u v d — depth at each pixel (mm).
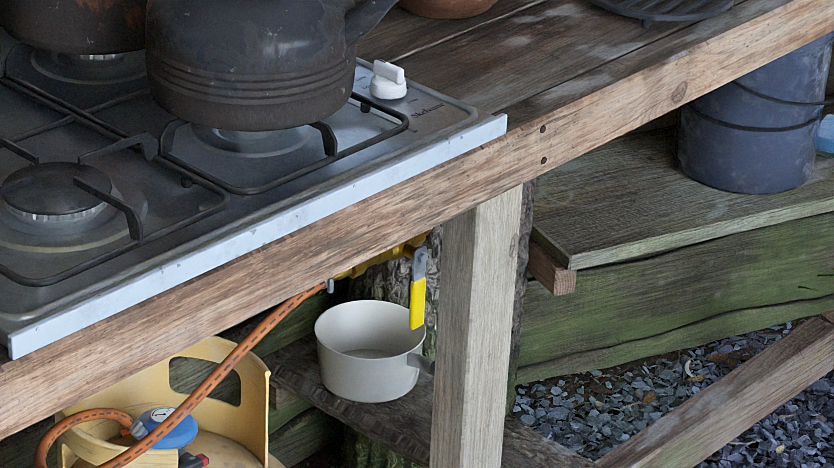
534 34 2164
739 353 3290
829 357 2728
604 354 3216
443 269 2097
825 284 3387
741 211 2801
